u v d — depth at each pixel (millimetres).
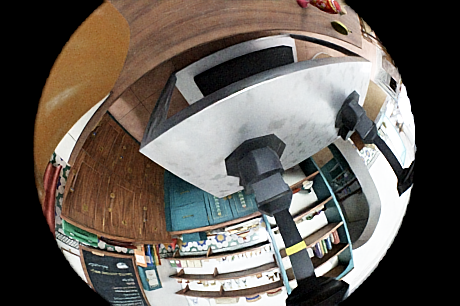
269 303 434
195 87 736
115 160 673
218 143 289
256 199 303
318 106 266
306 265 114
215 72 603
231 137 284
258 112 245
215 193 538
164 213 995
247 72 639
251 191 475
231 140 292
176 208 1112
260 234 1065
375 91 260
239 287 670
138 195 788
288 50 530
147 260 593
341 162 1959
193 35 119
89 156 432
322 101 253
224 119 239
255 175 298
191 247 1151
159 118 312
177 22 94
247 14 100
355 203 1710
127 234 493
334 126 376
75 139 136
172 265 941
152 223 787
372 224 445
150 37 99
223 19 105
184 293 623
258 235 1065
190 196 1157
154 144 239
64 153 128
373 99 300
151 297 325
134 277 406
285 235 193
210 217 974
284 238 189
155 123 284
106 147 613
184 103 952
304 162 1197
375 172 730
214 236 1186
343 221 564
